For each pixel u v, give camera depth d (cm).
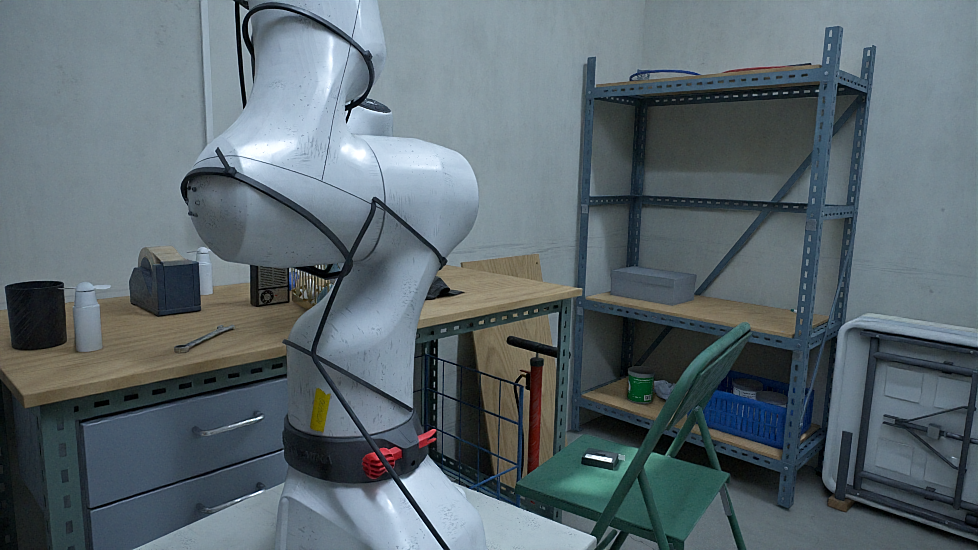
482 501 70.9
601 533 121.6
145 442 95.2
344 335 52.3
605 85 245.6
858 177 221.2
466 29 207.0
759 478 237.3
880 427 210.8
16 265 129.5
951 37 205.1
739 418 228.1
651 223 286.2
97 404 95.0
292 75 49.7
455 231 57.8
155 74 143.4
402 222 52.5
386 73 187.2
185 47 147.1
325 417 52.8
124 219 142.6
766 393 233.9
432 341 208.7
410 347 56.2
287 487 54.8
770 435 221.0
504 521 67.0
